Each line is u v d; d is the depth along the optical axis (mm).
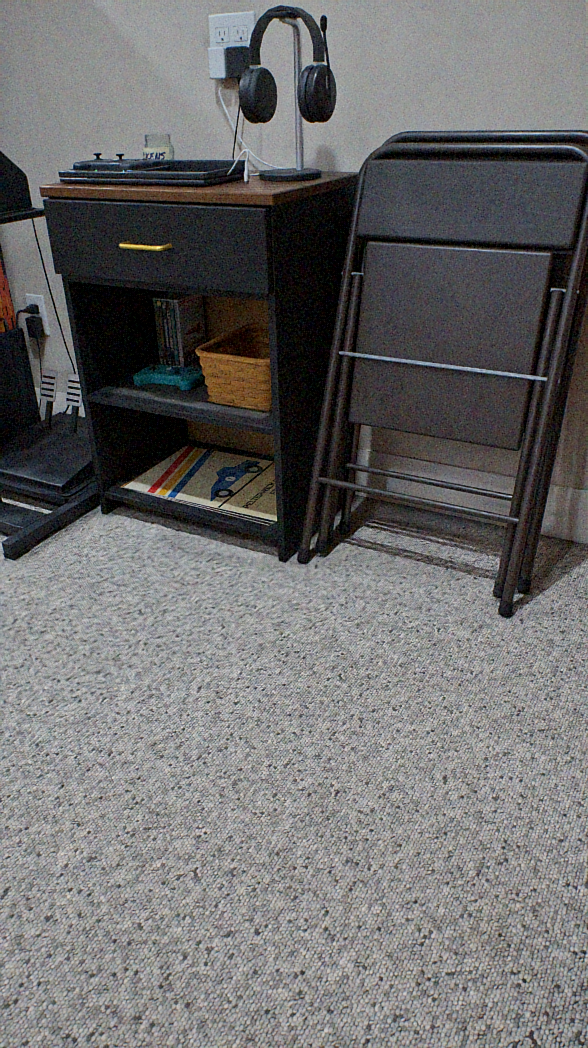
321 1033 865
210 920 987
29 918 997
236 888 1026
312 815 1125
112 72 1825
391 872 1040
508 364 1487
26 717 1321
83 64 1853
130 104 1840
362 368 1630
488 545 1768
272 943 958
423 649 1449
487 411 1527
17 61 1937
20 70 1945
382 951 945
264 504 1819
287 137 1692
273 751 1236
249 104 1489
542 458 1470
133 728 1290
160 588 1653
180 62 1734
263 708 1323
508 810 1123
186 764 1218
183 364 1928
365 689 1357
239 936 967
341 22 1537
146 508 1975
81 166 1584
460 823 1105
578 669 1387
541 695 1331
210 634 1508
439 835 1089
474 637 1476
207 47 1689
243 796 1159
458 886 1019
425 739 1249
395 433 1889
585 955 934
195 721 1300
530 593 1597
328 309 1646
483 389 1521
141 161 1560
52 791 1178
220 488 1900
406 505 1948
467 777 1178
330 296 1641
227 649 1466
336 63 1575
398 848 1072
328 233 1572
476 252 1467
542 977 912
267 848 1078
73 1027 879
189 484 1924
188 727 1289
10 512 1886
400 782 1174
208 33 1674
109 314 1802
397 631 1499
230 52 1633
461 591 1611
